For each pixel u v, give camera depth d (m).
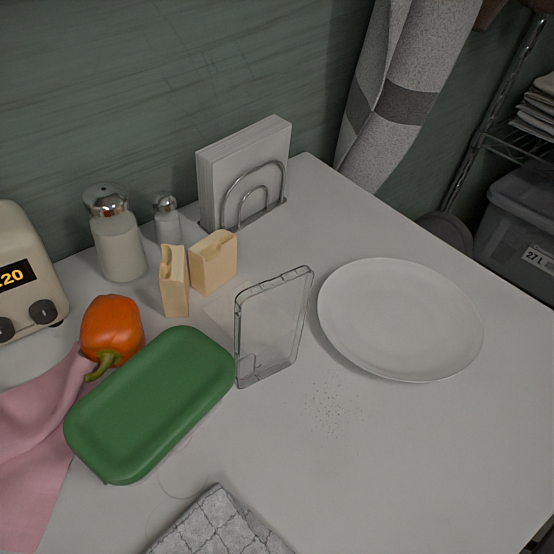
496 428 0.500
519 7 0.970
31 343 0.559
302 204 0.734
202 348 0.480
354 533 0.432
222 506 0.421
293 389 0.524
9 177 0.535
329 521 0.437
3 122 0.494
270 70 0.668
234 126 0.692
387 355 0.547
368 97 0.719
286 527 0.433
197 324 0.581
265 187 0.677
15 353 0.550
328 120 0.820
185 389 0.451
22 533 0.425
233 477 0.461
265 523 0.435
